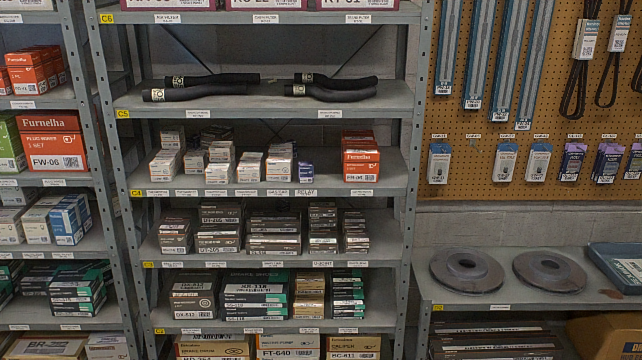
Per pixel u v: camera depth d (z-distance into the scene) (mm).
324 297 2102
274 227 1870
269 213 1900
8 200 1857
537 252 2171
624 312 2094
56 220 1770
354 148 1724
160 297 2099
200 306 1945
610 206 2204
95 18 1453
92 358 2084
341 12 1456
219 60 1931
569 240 2274
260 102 1632
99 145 1638
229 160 1769
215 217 1876
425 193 2145
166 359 2383
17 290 2102
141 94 1722
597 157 2073
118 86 1965
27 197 1873
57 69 1690
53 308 1943
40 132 1647
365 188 1692
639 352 2041
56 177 1667
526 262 2100
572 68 1892
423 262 2148
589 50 1819
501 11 1837
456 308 1905
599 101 1982
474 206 2198
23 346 2099
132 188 1685
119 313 1975
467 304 1898
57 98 1559
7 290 2030
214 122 2029
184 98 1629
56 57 1683
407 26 1858
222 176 1700
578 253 2216
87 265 2156
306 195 1700
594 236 2267
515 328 2222
